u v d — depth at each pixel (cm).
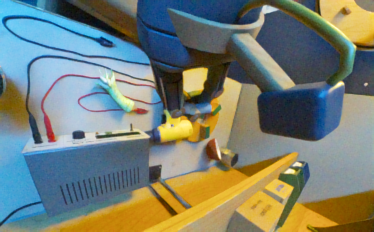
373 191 41.4
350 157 44.9
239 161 79.3
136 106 41.2
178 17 5.5
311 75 50.1
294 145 57.9
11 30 21.0
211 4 5.1
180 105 11.6
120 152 33.7
